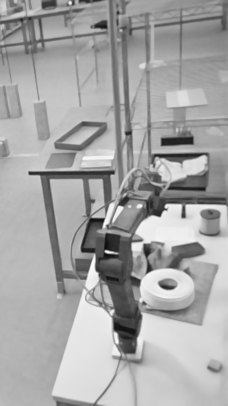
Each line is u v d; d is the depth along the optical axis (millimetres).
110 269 1125
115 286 1179
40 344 2439
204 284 1545
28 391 2192
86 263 2620
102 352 1380
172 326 1417
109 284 1164
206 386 1215
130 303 1235
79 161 2327
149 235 1858
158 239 1821
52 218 2490
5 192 4100
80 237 3250
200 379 1237
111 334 1436
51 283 2865
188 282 1486
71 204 3685
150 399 1213
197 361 1288
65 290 2782
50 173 2308
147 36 2738
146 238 1844
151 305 1486
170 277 1529
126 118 2006
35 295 2794
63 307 2654
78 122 2834
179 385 1233
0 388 2238
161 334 1398
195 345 1338
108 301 1561
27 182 4193
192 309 1457
